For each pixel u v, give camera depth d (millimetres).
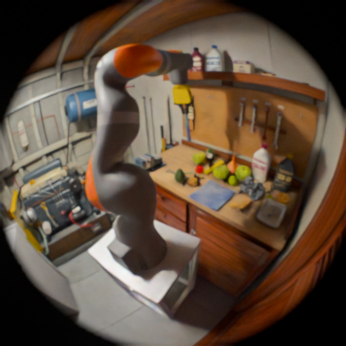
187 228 1075
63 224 1416
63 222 1392
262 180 934
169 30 1004
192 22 831
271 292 546
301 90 498
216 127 1173
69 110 1241
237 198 841
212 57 812
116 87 434
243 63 687
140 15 641
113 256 579
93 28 647
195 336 734
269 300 485
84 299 968
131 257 563
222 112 1078
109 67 381
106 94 412
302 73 545
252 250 684
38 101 1128
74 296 966
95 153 440
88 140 1830
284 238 561
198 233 970
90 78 1505
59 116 1427
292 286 364
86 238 1538
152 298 490
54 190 1246
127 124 427
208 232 886
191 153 1345
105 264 619
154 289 527
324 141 555
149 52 375
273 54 614
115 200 438
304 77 549
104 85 417
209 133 1244
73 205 1383
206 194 881
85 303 932
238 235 720
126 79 432
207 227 880
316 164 696
